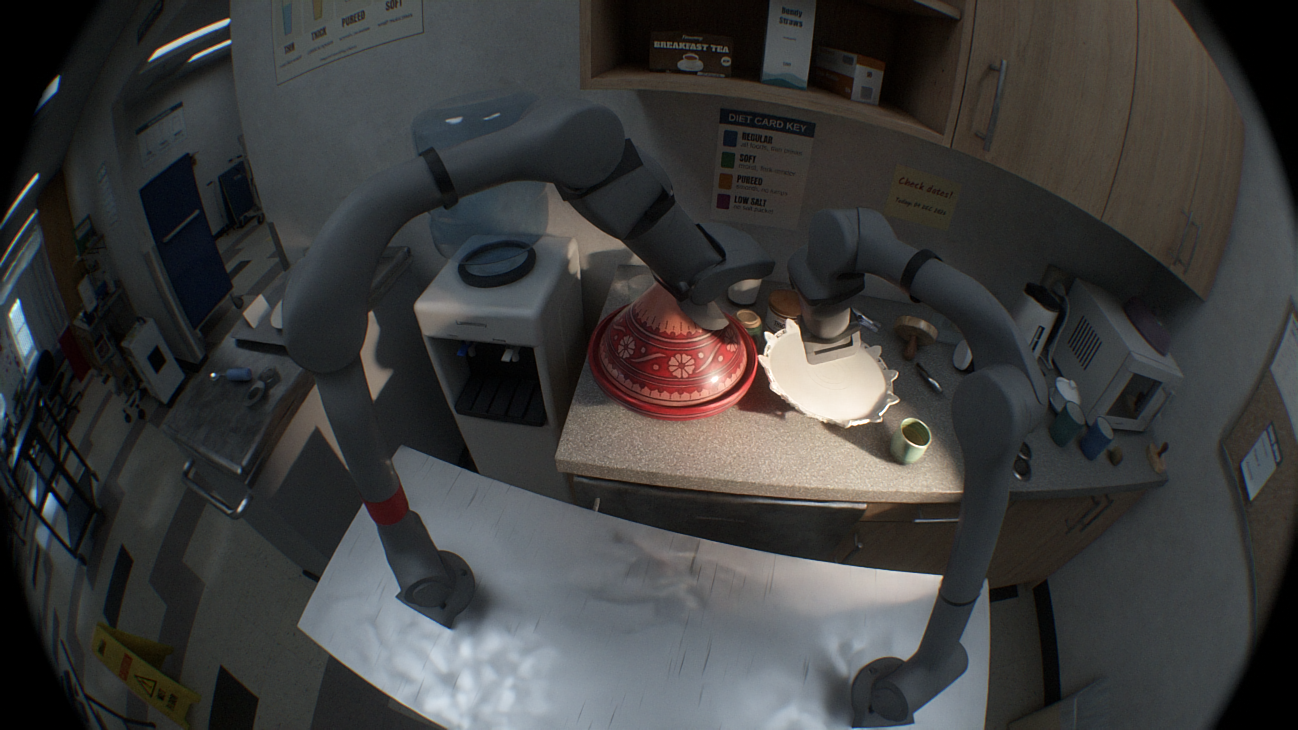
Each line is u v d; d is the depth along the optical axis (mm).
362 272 242
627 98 866
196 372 2036
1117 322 695
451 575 520
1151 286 773
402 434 1202
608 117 288
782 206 998
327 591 501
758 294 1091
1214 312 420
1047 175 508
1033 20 320
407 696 416
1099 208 498
